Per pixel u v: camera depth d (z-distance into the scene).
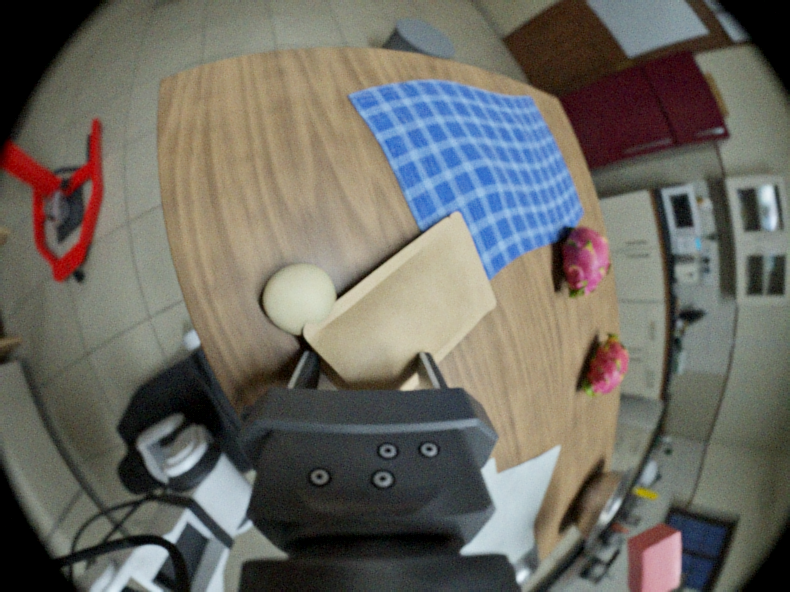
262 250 0.172
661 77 0.576
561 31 1.151
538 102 0.355
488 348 0.279
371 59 0.201
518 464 0.324
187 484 0.255
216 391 0.649
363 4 0.956
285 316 0.149
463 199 0.258
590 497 0.445
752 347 0.833
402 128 0.221
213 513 0.252
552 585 0.902
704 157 0.841
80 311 0.465
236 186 0.157
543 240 0.327
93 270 0.500
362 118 0.203
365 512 0.059
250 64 0.143
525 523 0.362
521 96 0.326
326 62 0.179
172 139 0.122
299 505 0.060
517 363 0.305
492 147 0.282
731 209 0.713
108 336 0.551
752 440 0.723
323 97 0.183
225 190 0.153
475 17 1.491
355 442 0.089
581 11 0.857
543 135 0.347
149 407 0.534
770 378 0.631
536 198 0.323
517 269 0.300
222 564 0.193
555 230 0.345
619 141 1.059
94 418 0.470
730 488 0.655
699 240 0.984
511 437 0.309
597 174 1.655
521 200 0.306
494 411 0.289
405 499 0.067
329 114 0.188
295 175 0.179
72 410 0.396
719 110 0.383
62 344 0.396
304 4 0.772
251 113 0.154
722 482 0.779
